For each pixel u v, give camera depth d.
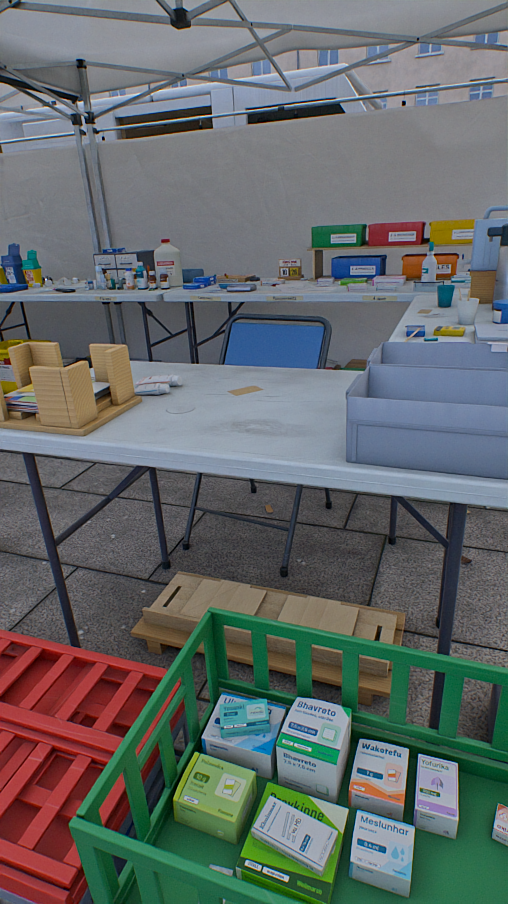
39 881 0.757
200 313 4.081
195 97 4.449
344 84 4.060
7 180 4.195
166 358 4.327
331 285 3.135
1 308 4.713
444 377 1.005
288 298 2.916
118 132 4.815
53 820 0.828
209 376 1.479
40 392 1.108
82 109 4.808
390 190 3.318
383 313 3.621
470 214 3.250
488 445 0.831
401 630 1.500
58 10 2.122
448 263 3.058
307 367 1.893
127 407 1.248
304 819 0.811
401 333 1.855
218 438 1.062
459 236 2.980
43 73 3.376
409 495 0.892
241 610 1.549
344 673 0.911
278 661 1.413
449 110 3.035
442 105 3.032
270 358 1.961
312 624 1.482
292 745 0.859
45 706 1.075
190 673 0.896
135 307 4.233
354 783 0.858
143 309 3.298
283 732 0.881
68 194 4.076
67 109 4.860
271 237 3.681
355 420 0.891
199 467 1.015
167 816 0.859
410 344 1.212
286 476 0.958
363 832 0.790
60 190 4.086
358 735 0.956
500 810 0.826
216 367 1.563
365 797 0.844
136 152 3.769
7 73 3.145
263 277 3.811
